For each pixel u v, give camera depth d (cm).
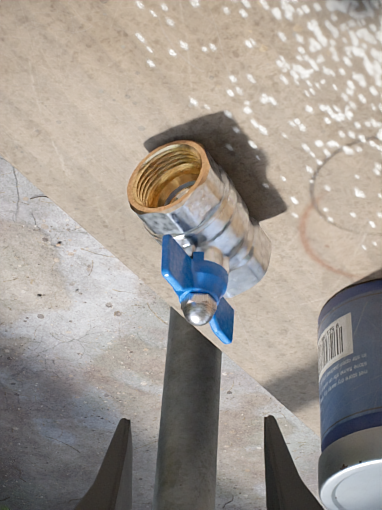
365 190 39.5
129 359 208.1
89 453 250.5
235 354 51.2
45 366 213.2
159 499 56.3
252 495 266.8
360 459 39.0
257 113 36.2
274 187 39.7
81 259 178.3
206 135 37.4
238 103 35.8
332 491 41.4
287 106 35.8
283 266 44.3
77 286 185.8
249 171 39.0
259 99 35.6
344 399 41.7
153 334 198.8
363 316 43.5
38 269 181.9
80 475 263.0
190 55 34.1
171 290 46.5
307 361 51.3
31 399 227.0
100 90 35.8
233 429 233.1
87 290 186.8
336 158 38.0
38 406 229.8
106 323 196.4
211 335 49.7
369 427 39.9
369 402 40.6
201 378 61.0
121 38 33.6
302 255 43.5
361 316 43.5
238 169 38.9
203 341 62.9
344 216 41.0
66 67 34.9
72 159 39.1
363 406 40.6
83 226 42.8
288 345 50.1
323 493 41.6
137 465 254.8
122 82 35.3
